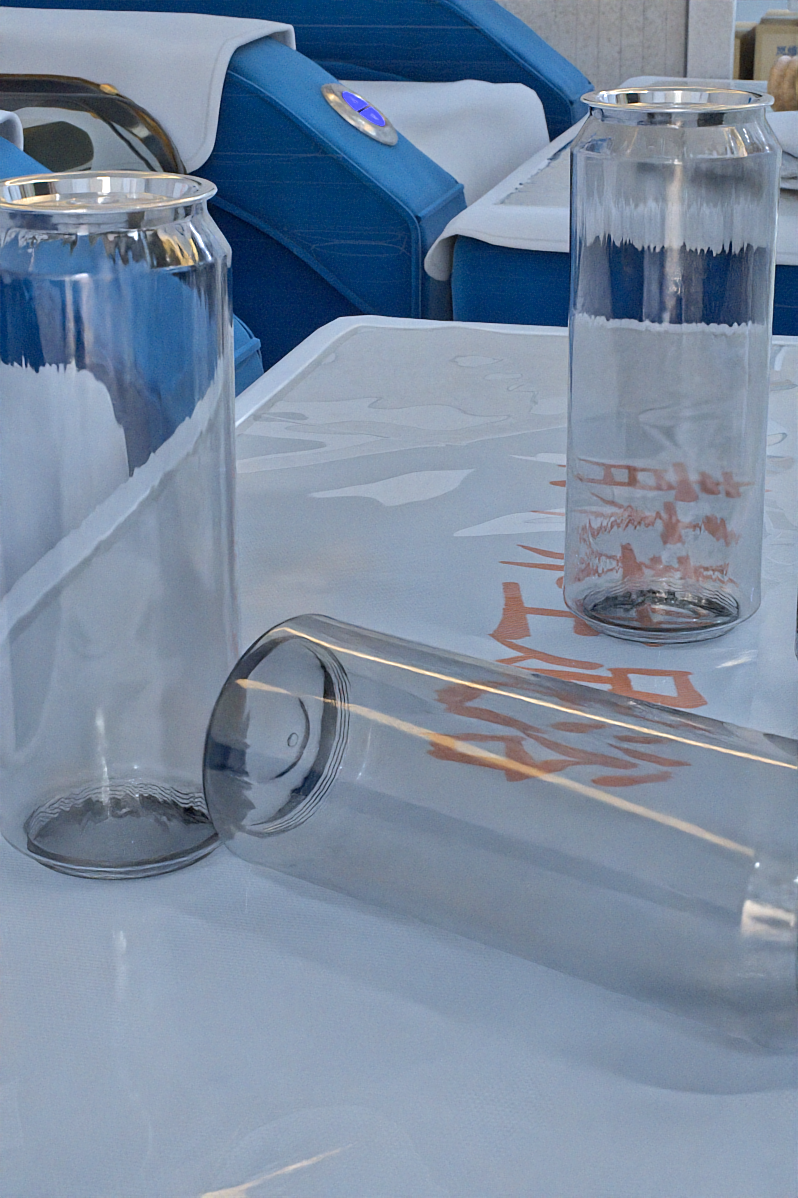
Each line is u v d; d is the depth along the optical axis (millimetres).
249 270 1677
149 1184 460
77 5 2320
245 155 1610
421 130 1896
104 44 1603
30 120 1476
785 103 2044
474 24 2243
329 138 1606
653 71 2651
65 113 1522
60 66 1613
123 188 577
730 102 729
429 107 2064
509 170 2051
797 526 879
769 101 700
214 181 1622
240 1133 478
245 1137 476
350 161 1600
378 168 1623
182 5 2297
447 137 1868
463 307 1586
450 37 2250
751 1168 464
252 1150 472
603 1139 473
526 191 1668
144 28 1660
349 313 1671
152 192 575
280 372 1120
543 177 1729
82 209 525
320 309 1674
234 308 1688
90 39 1606
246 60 1621
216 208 1668
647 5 2629
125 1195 457
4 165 1179
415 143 1824
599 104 698
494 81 2254
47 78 1578
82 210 525
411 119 1973
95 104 1572
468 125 1939
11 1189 459
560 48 2666
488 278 1571
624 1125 478
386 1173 464
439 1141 475
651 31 2637
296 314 1679
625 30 2644
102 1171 465
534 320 1572
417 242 1607
